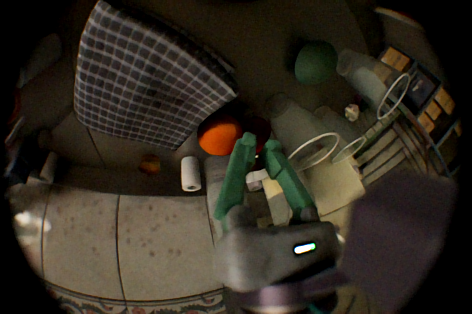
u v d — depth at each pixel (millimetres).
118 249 178
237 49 137
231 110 225
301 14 94
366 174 1481
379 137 1102
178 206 321
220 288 226
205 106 137
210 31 110
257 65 162
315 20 99
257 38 127
